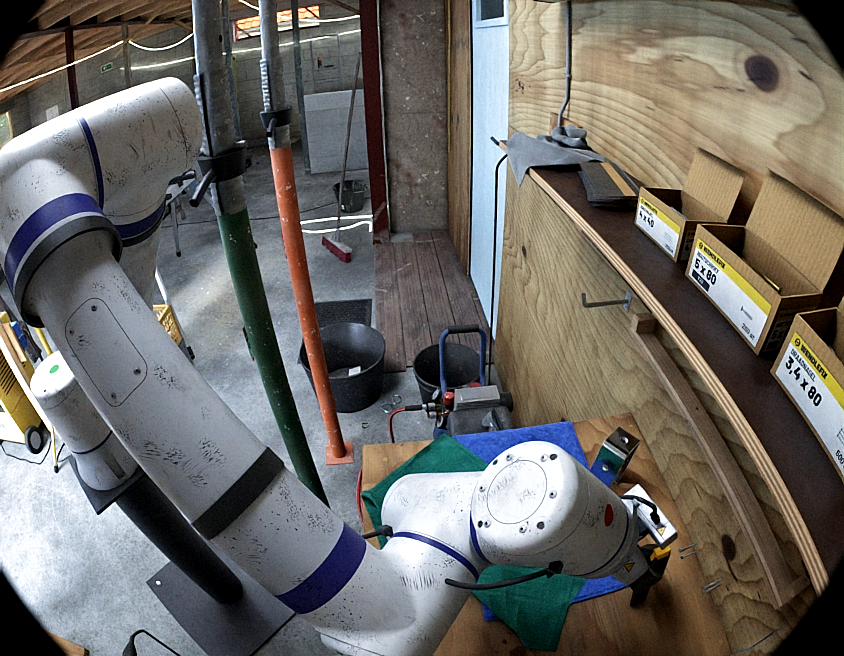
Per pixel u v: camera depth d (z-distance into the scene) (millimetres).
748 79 411
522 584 599
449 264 3193
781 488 230
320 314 2747
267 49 952
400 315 2728
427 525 392
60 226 270
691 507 639
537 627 532
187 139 428
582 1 827
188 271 3327
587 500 311
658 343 757
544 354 1509
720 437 559
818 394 257
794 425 272
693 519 627
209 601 1240
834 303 334
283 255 3449
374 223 3481
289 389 1003
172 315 2149
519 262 1732
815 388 262
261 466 316
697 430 580
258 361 921
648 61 651
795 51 298
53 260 272
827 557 162
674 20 529
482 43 1968
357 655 282
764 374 328
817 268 325
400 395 2177
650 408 817
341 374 2302
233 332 2629
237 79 6599
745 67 407
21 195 255
